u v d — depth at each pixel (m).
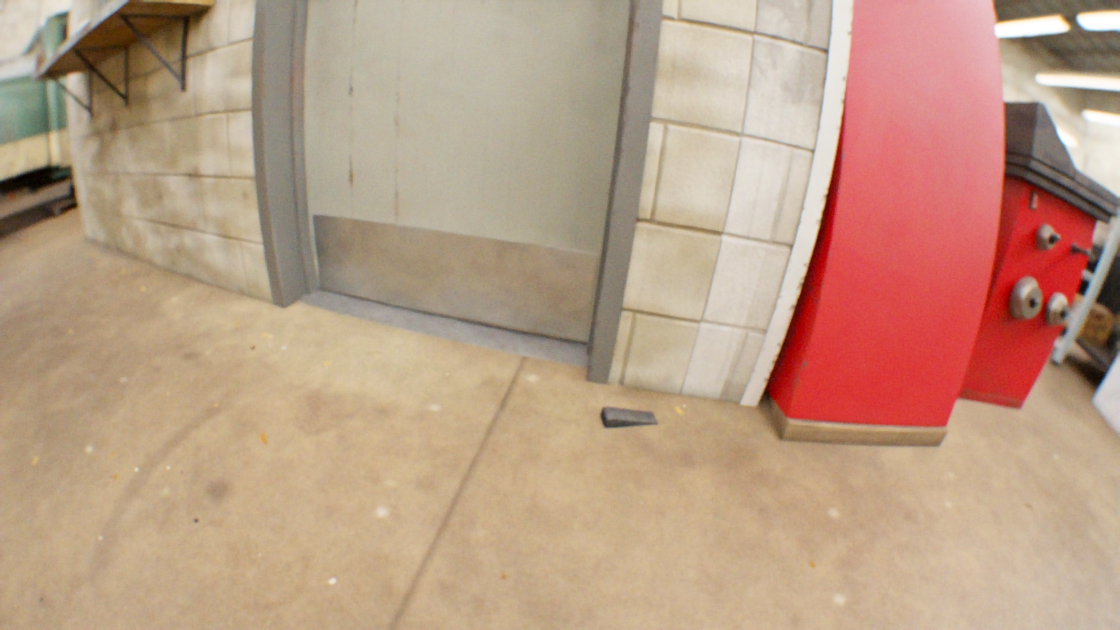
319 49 0.962
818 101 0.650
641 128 0.746
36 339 0.646
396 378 0.911
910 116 0.643
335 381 0.865
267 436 0.666
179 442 0.577
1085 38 2.209
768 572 0.496
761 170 0.726
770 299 0.814
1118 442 0.439
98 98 1.054
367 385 0.871
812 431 0.768
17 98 1.110
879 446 0.746
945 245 0.664
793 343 0.839
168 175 1.077
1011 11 3.412
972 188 0.627
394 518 0.568
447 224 1.077
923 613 0.341
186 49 0.872
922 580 0.401
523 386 0.940
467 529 0.572
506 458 0.728
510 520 0.599
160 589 0.308
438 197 1.054
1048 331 0.680
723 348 0.878
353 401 0.814
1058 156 0.521
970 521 0.478
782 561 0.512
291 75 0.957
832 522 0.571
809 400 0.776
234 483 0.542
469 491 0.646
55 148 1.604
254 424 0.686
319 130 1.054
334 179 1.101
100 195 1.263
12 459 0.305
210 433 0.627
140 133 1.046
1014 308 0.708
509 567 0.516
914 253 0.685
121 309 0.935
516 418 0.836
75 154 1.241
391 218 1.107
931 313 0.691
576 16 0.824
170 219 1.146
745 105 0.692
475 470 0.692
